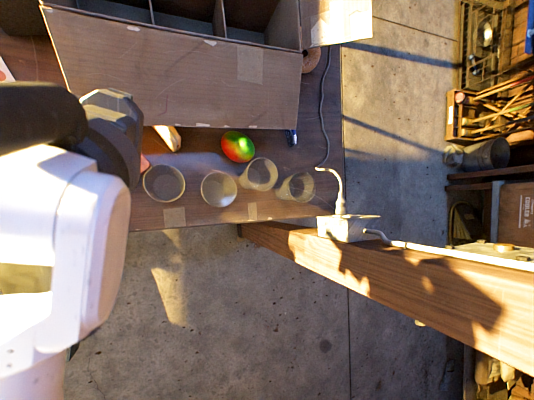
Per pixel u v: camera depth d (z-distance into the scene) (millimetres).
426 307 353
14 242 146
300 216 762
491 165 1939
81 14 376
